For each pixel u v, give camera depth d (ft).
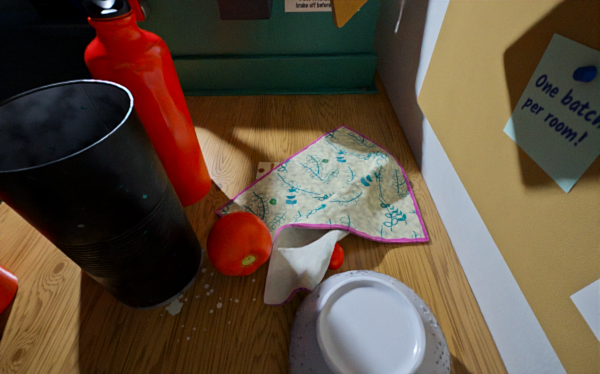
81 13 10.351
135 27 0.859
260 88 1.952
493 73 0.845
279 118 1.754
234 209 1.259
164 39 1.759
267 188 1.337
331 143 1.567
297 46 1.801
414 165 1.464
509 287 0.848
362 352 0.651
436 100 1.189
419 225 1.199
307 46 1.802
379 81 2.060
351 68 1.860
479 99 0.911
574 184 0.603
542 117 0.677
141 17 1.558
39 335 0.931
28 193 0.552
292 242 1.130
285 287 1.008
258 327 0.944
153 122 0.969
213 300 1.005
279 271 1.047
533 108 0.702
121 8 0.802
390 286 0.741
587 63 0.570
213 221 1.234
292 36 1.757
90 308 0.989
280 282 1.024
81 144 0.838
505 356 0.868
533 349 0.764
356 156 1.494
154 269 0.855
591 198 0.569
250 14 1.450
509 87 0.782
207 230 1.203
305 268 0.983
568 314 0.621
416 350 0.640
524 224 0.738
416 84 1.478
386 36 1.950
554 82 0.644
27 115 0.715
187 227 0.964
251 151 1.546
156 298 0.948
